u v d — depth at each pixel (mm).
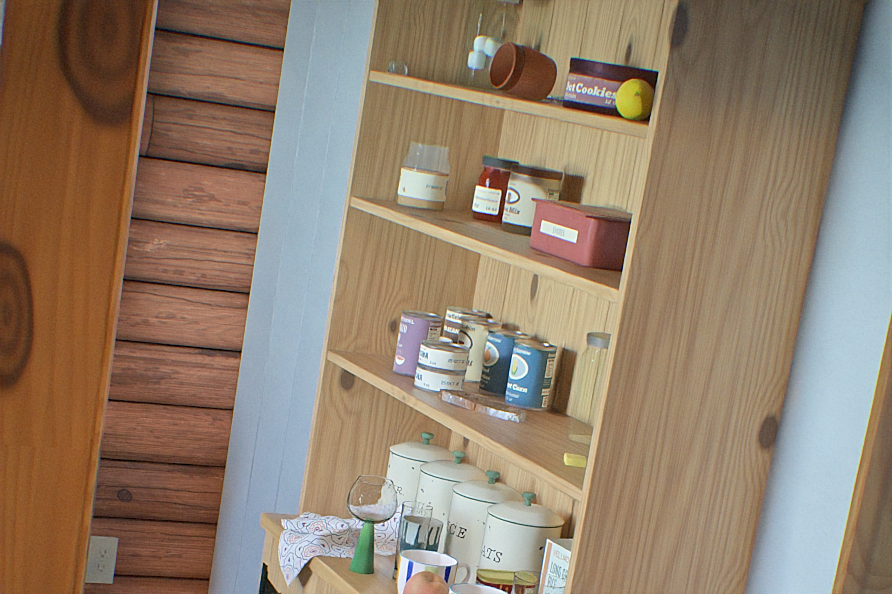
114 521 5227
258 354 5091
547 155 3708
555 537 3495
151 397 5161
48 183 1238
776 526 3014
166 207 5033
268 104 5077
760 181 2890
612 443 2912
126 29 1231
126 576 5292
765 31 2827
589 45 3585
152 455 5208
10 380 1262
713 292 2910
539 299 3709
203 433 5233
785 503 2996
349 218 3811
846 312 2884
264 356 5050
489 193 3661
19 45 1209
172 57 4934
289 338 4898
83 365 1278
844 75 2897
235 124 5048
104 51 1229
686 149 2828
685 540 3008
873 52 2857
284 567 3741
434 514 3744
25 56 1212
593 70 3121
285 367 4913
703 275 2895
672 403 2934
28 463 1281
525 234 3554
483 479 3750
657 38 3375
